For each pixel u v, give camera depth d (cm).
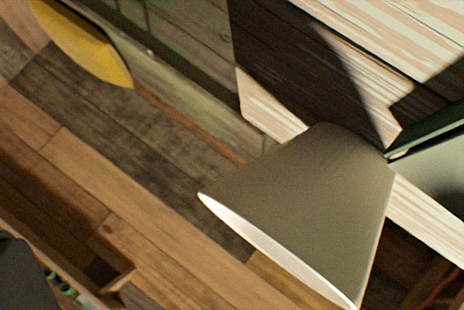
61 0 178.1
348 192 27.4
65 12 175.1
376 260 191.5
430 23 17.2
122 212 198.6
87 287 175.5
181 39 169.3
